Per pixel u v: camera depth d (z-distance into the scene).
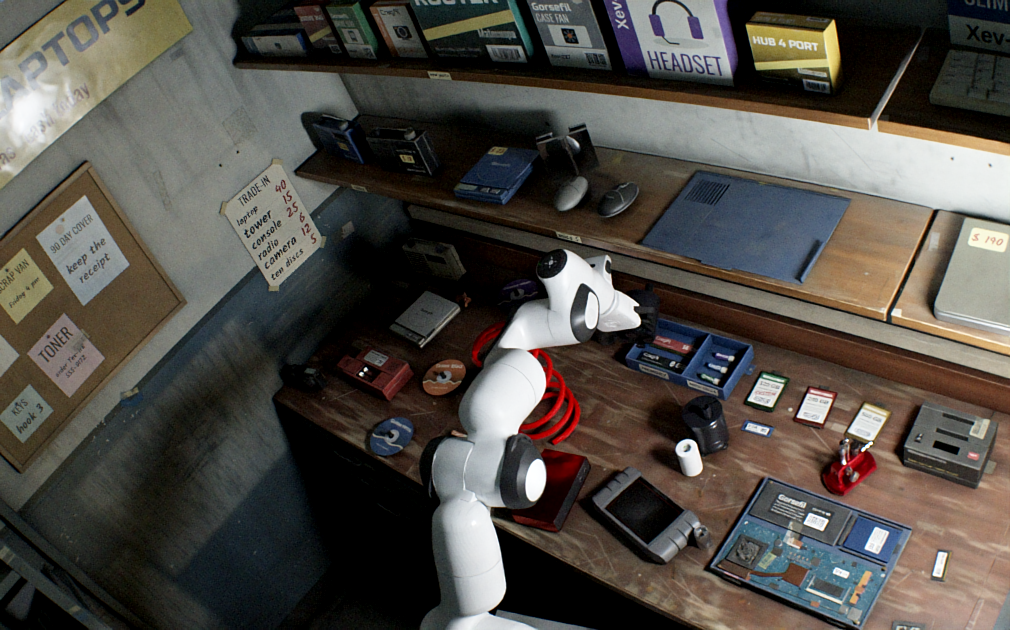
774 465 1.679
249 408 2.359
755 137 1.544
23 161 1.712
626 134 1.775
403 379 2.243
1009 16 0.977
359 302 2.581
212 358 2.235
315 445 2.569
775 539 1.538
